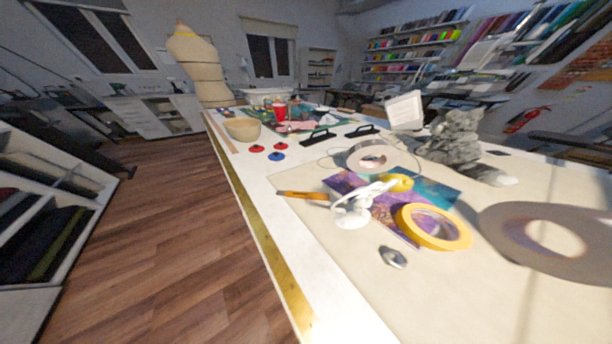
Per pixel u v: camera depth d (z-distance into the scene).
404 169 0.435
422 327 0.165
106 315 0.689
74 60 1.780
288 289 0.194
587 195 0.347
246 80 2.868
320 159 0.489
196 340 0.625
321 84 3.551
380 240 0.252
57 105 1.957
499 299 0.186
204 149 2.198
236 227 1.085
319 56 3.271
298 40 2.812
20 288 0.646
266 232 0.264
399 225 0.269
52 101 1.914
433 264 0.220
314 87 3.567
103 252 0.931
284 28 2.589
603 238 0.156
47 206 0.976
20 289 0.649
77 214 1.010
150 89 2.218
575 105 1.690
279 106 0.769
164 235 1.030
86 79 1.910
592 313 0.175
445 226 0.266
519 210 0.219
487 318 0.172
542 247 0.213
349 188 0.362
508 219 0.231
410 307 0.179
